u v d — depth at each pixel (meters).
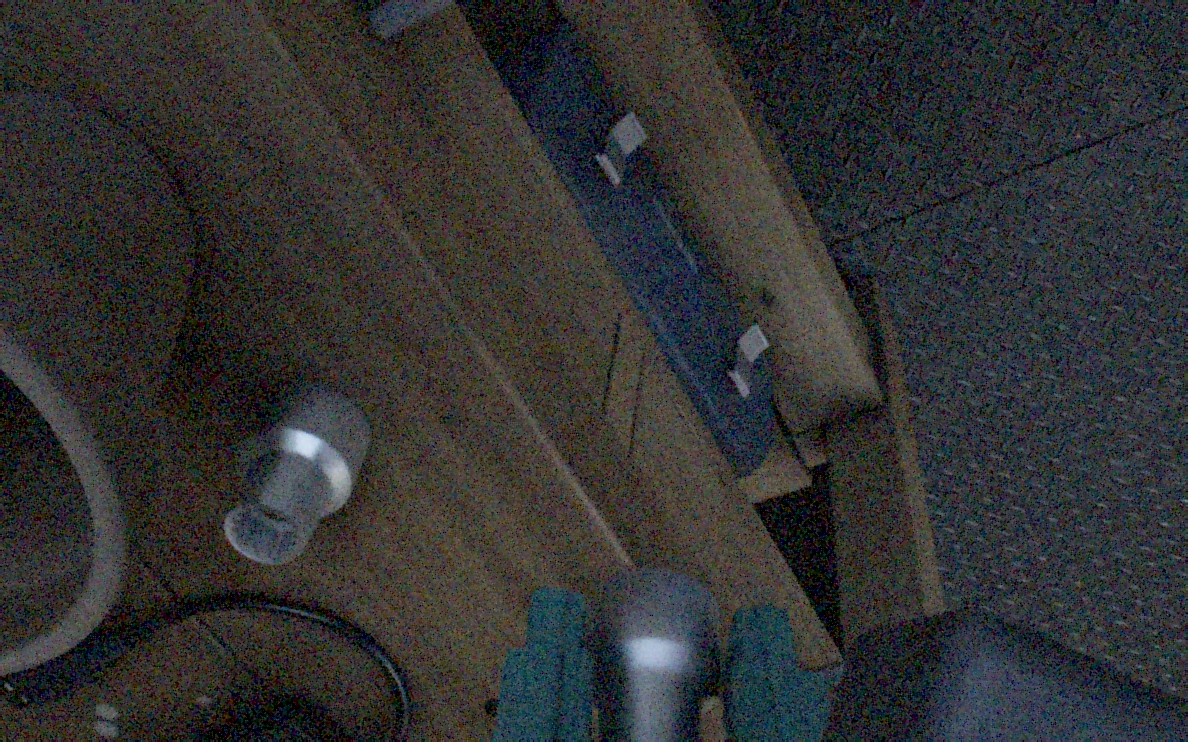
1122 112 1.165
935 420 1.400
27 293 0.199
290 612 0.364
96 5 0.262
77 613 0.227
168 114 0.275
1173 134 1.172
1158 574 1.499
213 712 0.403
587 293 0.484
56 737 0.422
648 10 0.921
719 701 0.372
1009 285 1.287
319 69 0.275
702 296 0.978
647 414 0.500
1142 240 1.240
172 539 0.356
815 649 0.607
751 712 0.217
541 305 0.437
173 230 0.270
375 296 0.298
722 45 1.010
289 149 0.277
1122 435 1.383
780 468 1.166
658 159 0.992
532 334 0.333
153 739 0.416
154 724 0.411
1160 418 1.364
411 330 0.303
